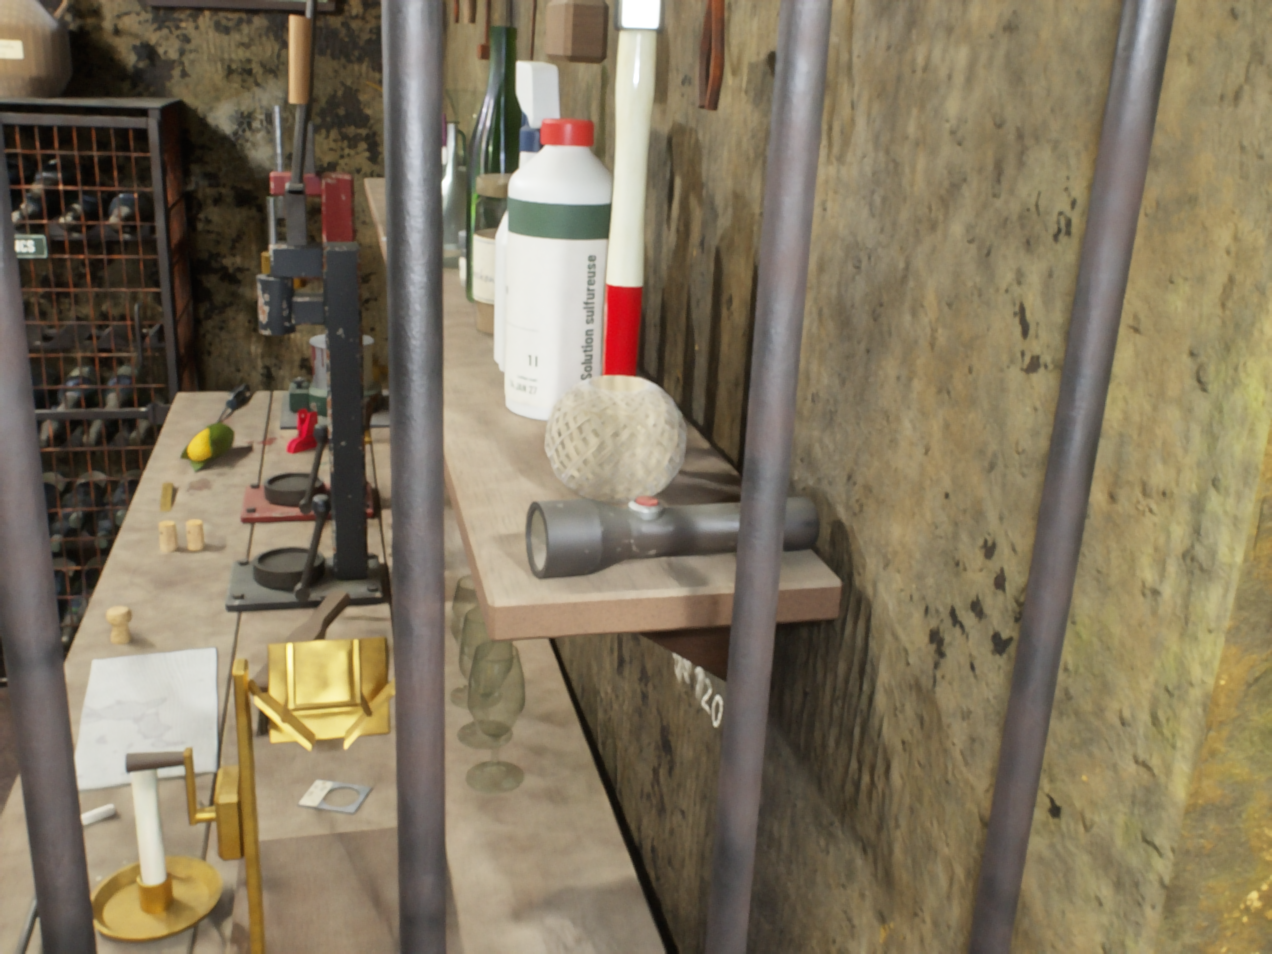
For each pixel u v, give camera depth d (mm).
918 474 624
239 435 2452
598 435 755
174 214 2912
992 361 547
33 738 360
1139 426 450
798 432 786
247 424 2524
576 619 651
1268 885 456
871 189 667
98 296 3142
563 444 768
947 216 584
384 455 2376
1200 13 410
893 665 660
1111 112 384
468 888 1163
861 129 676
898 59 630
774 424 384
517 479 819
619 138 805
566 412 767
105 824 1230
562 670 1643
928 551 616
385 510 2096
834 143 713
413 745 391
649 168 1127
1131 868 468
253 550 1905
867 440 684
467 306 1361
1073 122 478
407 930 415
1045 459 508
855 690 710
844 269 706
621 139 803
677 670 1085
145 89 3015
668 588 662
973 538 570
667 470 771
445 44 2974
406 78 326
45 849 372
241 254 3194
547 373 936
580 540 649
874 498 677
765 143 830
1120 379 458
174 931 1068
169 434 2437
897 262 639
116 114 3018
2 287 320
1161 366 437
